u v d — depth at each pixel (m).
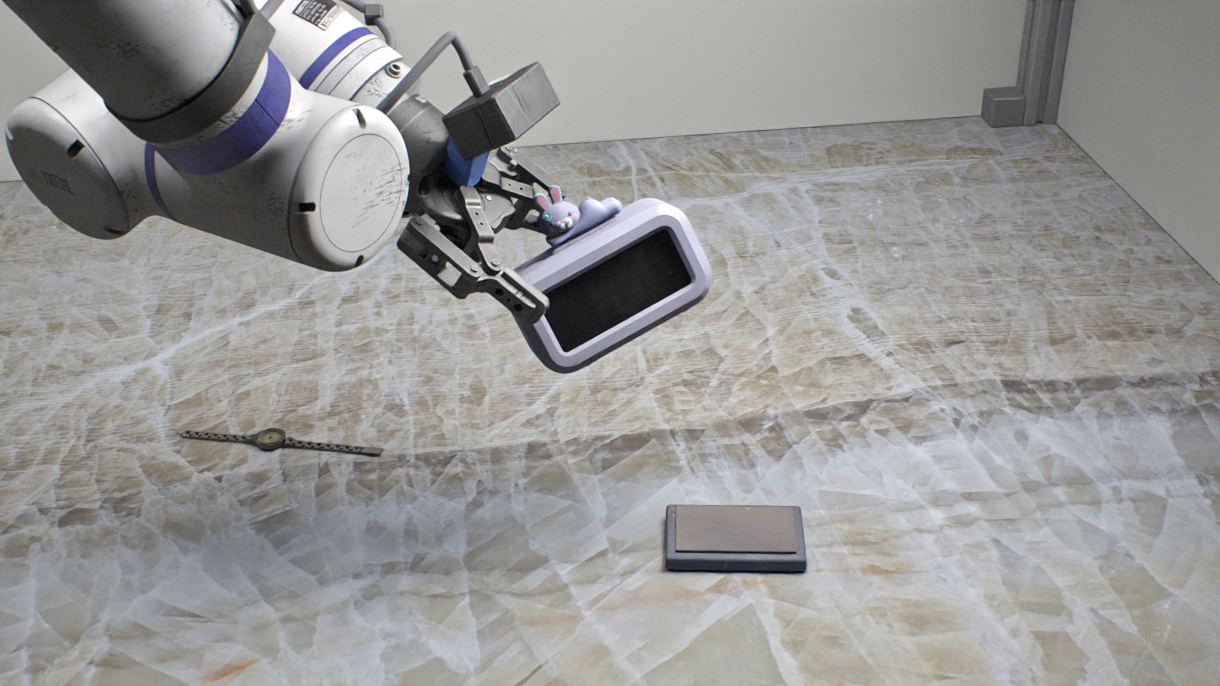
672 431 1.192
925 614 0.998
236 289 1.413
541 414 1.217
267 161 0.816
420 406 1.231
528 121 0.939
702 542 1.046
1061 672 0.948
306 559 1.061
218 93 0.768
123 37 0.720
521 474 1.146
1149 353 1.281
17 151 0.911
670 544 1.049
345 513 1.107
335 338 1.330
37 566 1.060
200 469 1.160
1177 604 1.002
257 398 1.247
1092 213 1.519
